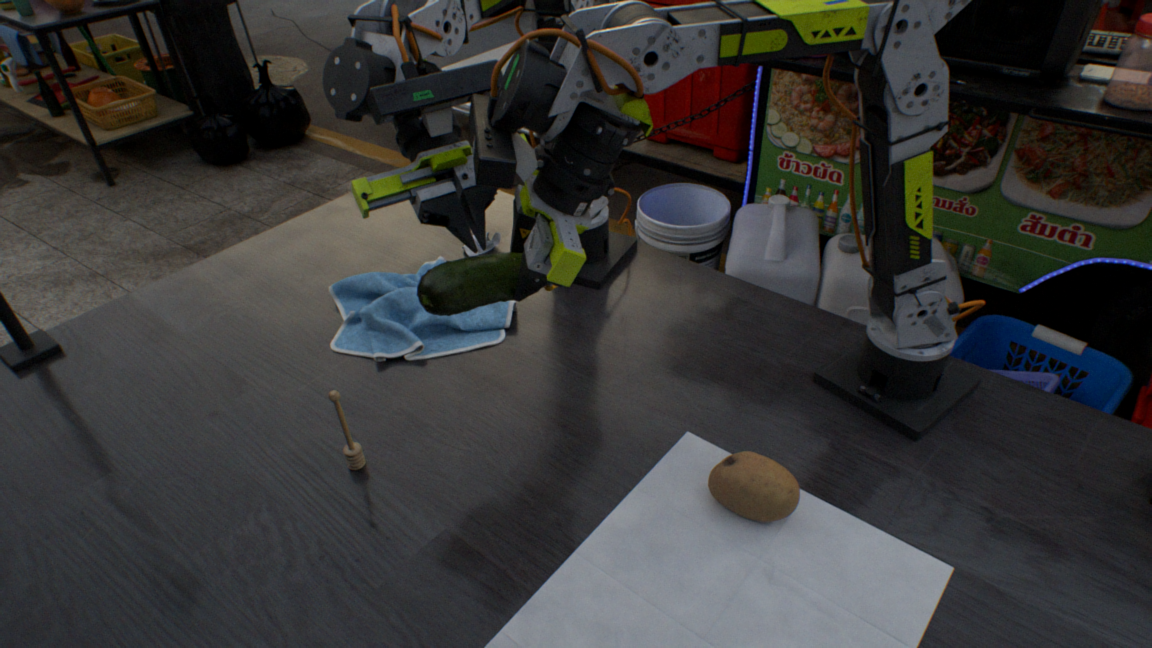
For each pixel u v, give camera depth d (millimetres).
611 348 979
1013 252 2010
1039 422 845
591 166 624
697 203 2505
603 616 670
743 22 567
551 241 624
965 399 878
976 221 2030
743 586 689
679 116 2617
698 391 906
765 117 2271
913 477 787
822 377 897
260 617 683
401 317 1010
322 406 909
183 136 3925
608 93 583
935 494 768
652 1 2427
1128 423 839
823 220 2323
